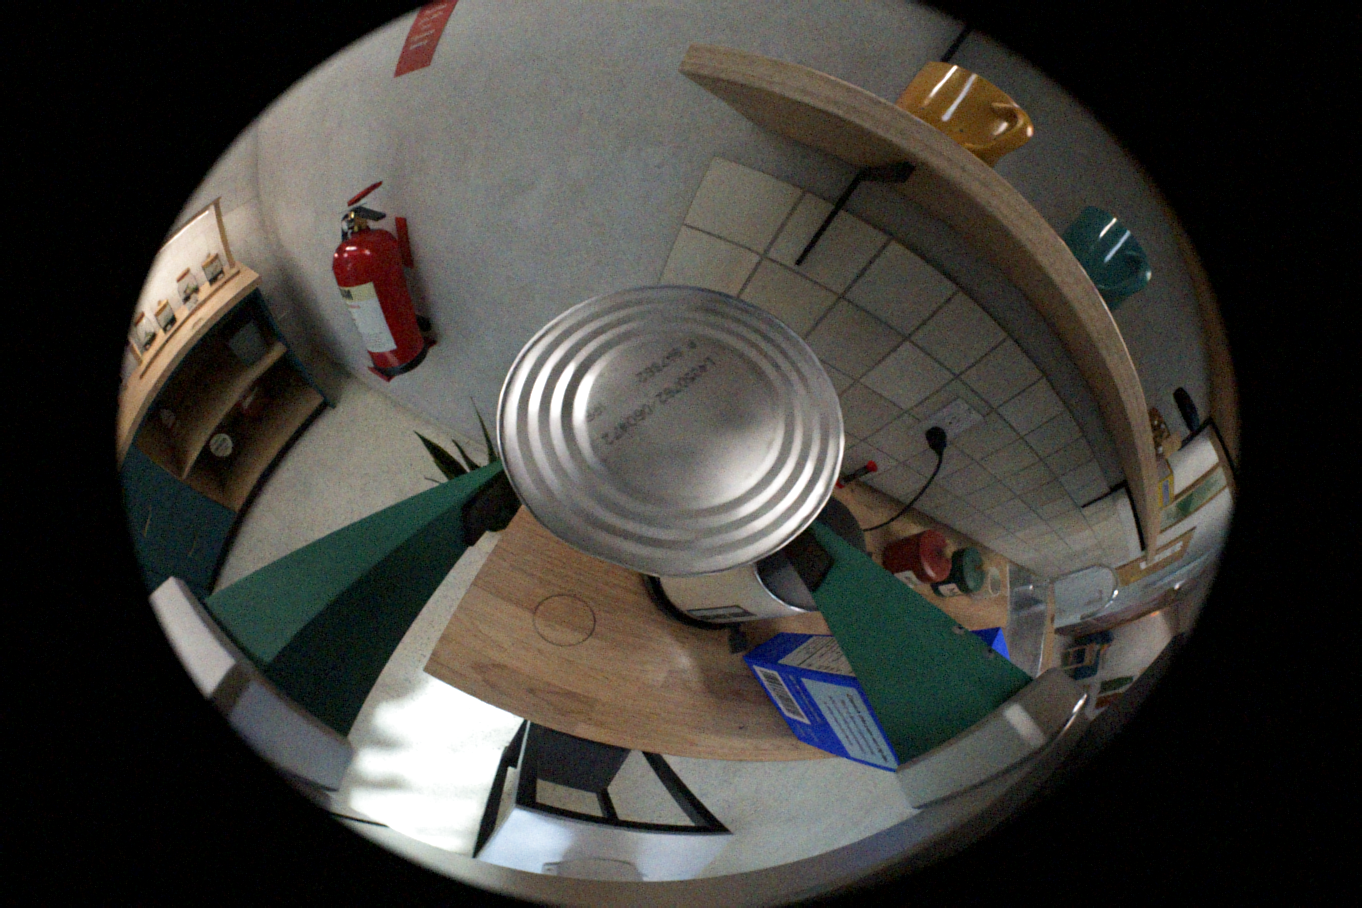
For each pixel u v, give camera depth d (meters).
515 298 0.498
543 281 0.452
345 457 1.009
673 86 0.166
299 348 1.020
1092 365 0.125
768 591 0.210
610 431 0.064
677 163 0.255
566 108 0.201
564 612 0.329
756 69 0.058
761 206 0.270
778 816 0.546
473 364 0.721
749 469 0.067
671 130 0.219
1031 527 0.499
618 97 0.185
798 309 0.363
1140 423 0.082
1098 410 0.240
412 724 0.526
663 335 0.071
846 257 0.285
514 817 0.132
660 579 0.359
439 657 0.243
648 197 0.300
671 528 0.062
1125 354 0.069
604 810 0.386
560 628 0.316
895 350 0.354
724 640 0.361
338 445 1.017
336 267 0.309
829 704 0.218
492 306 0.530
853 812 0.521
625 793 0.591
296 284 0.674
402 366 0.587
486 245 0.410
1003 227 0.078
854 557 0.060
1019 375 0.287
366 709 0.467
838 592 0.057
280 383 0.892
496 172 0.290
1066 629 1.499
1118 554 0.383
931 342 0.322
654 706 0.285
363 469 1.024
